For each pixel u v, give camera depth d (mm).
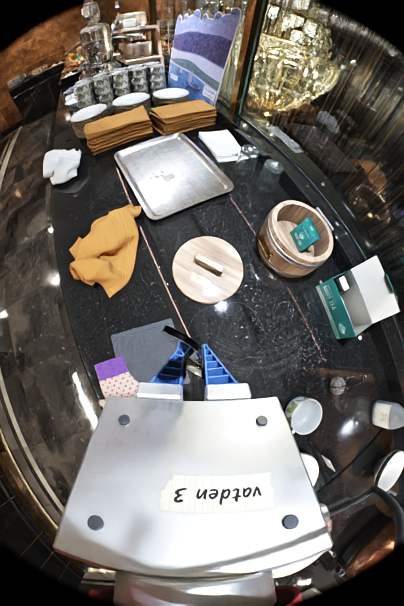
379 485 285
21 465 853
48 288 1298
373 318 396
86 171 556
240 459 65
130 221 459
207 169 577
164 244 493
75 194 525
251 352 437
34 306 1249
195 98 686
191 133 644
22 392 1055
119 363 405
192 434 78
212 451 69
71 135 630
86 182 541
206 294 448
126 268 465
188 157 590
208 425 83
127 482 52
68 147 601
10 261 1326
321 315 475
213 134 631
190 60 537
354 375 435
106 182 543
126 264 469
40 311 1244
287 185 560
